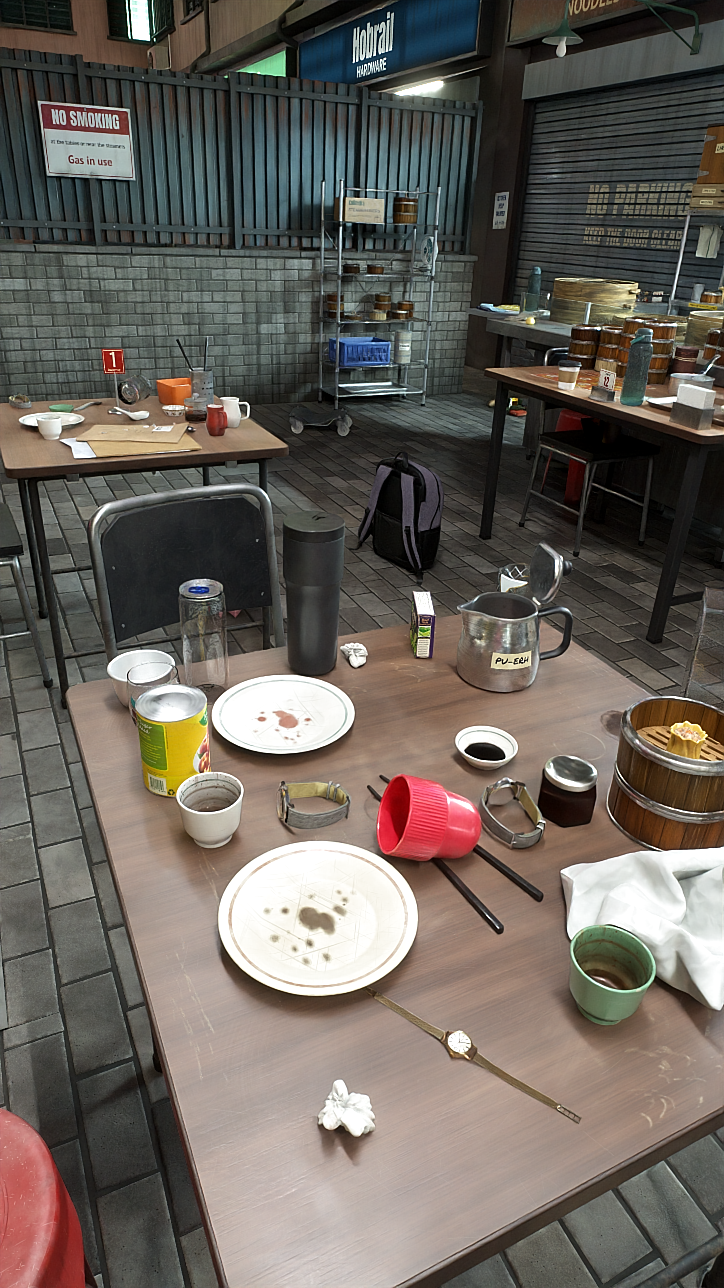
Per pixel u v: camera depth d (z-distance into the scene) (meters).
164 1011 0.644
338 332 5.898
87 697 1.053
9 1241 0.756
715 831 0.810
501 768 0.949
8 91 4.870
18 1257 0.743
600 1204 1.223
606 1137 0.568
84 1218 1.178
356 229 6.101
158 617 1.605
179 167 5.455
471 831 0.779
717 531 4.017
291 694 1.063
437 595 3.201
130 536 1.522
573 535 3.887
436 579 3.345
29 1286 0.724
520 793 0.883
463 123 6.123
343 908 0.742
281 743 0.971
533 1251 1.162
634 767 0.815
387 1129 0.567
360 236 6.105
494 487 3.668
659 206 5.942
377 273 5.895
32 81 4.913
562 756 0.879
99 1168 1.242
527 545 3.740
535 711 1.064
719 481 3.756
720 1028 0.649
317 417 5.601
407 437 5.527
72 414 2.409
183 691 0.885
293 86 5.513
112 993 1.519
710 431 2.528
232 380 6.120
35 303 5.337
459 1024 0.643
